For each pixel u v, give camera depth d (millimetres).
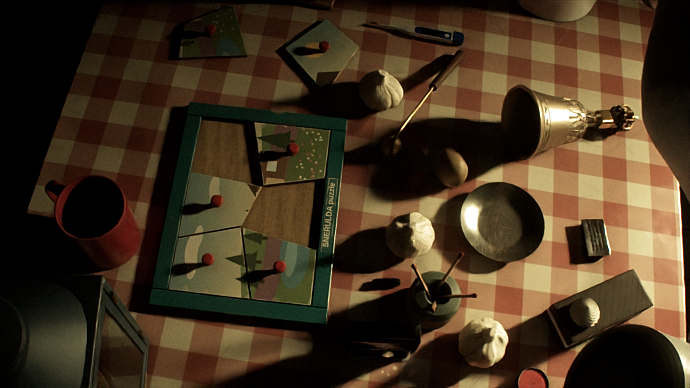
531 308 894
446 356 861
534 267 917
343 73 1017
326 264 889
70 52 1354
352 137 976
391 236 886
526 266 917
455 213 940
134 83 988
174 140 955
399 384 844
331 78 1005
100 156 938
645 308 860
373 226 925
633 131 1014
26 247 879
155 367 831
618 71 1057
